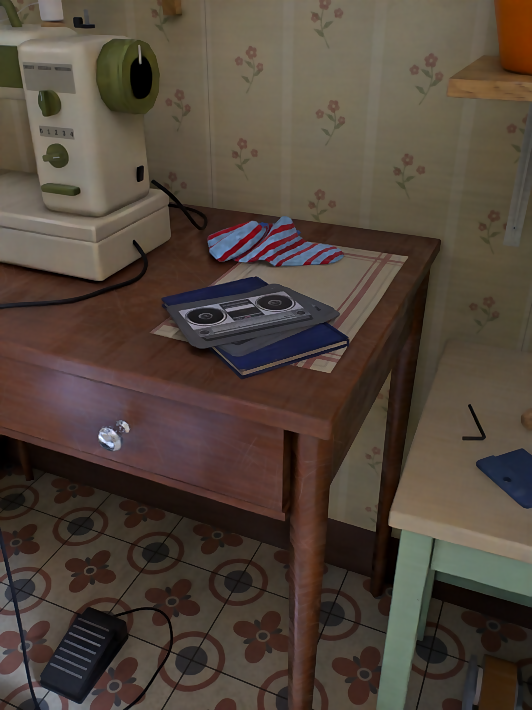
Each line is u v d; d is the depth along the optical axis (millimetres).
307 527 668
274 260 882
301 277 855
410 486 699
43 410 748
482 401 840
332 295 806
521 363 923
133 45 744
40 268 857
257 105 1009
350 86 941
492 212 943
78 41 734
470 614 1301
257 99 1005
